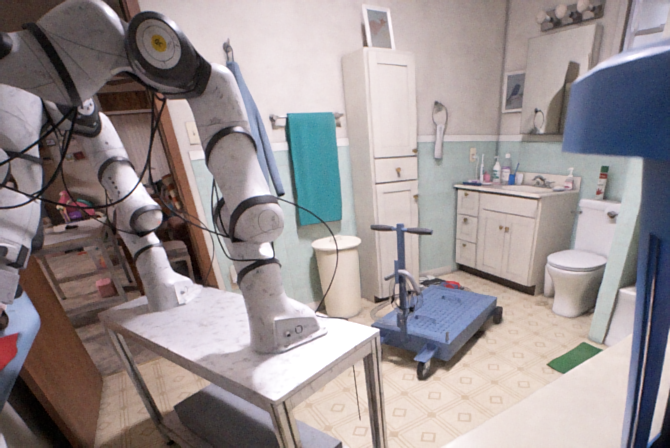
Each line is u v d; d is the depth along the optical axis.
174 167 1.933
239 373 0.885
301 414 1.867
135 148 6.181
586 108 0.087
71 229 3.055
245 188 0.725
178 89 0.615
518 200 2.691
